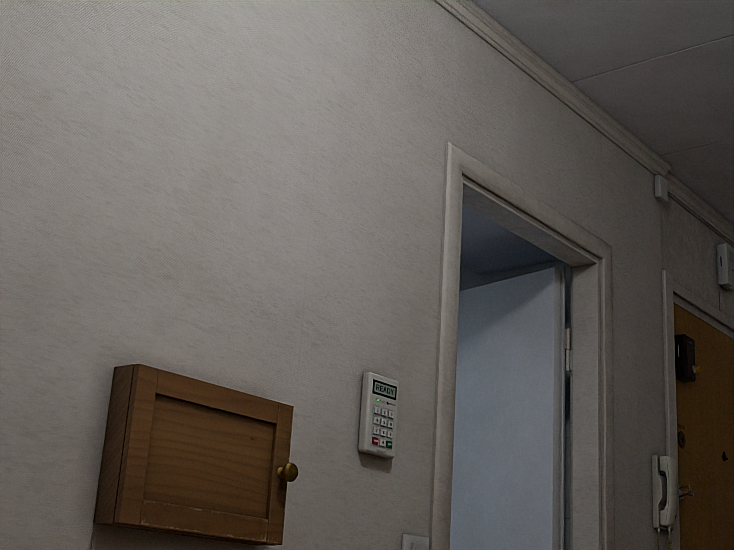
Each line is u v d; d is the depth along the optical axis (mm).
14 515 1552
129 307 1776
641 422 3218
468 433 3288
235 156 2028
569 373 3393
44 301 1649
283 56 2182
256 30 2130
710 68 3002
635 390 3219
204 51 2006
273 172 2105
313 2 2287
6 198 1624
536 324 3193
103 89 1803
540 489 3024
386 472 2235
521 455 3108
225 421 1827
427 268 2466
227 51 2055
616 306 3205
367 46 2416
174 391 1739
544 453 3046
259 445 1881
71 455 1644
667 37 2862
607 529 2923
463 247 3473
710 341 3812
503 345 3272
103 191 1771
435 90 2609
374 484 2199
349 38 2368
